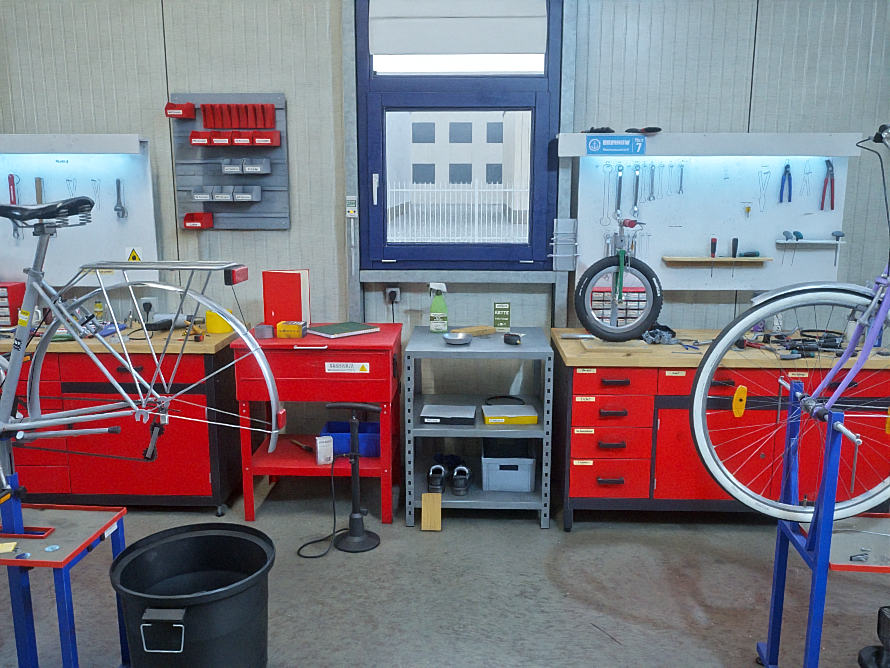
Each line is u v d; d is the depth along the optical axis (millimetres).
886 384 3445
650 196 3926
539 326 4288
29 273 2156
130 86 4120
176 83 4110
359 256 4130
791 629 2850
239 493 4087
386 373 3576
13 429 2231
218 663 2209
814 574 2161
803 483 3547
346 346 3539
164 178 4207
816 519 2180
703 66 3997
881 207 4099
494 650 2721
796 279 4017
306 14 4019
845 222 4121
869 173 4070
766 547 3487
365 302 4297
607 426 3529
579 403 3513
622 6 3956
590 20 3974
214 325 3871
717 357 2217
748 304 4223
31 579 3205
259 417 4448
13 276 4171
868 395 3458
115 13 4052
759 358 3426
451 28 3880
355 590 3120
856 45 3951
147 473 3756
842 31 3940
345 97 3956
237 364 3593
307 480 4265
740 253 3975
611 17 3968
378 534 3614
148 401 2268
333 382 3593
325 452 3723
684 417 3507
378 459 3799
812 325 4232
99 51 4093
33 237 4127
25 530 2360
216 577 2564
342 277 4275
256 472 3705
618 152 3813
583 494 3595
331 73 4070
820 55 3967
